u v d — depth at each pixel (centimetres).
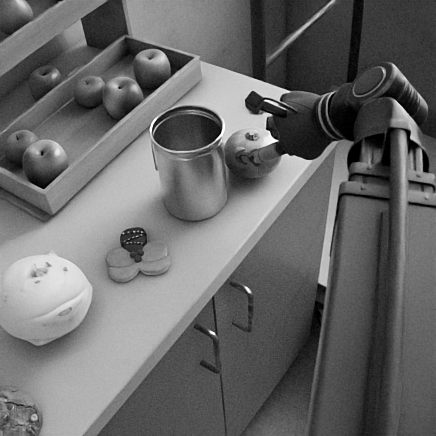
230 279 92.7
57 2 98.0
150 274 83.2
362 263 44.5
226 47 172.7
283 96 73.6
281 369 152.9
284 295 122.0
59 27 91.8
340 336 41.4
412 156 52.5
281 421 162.3
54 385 75.8
